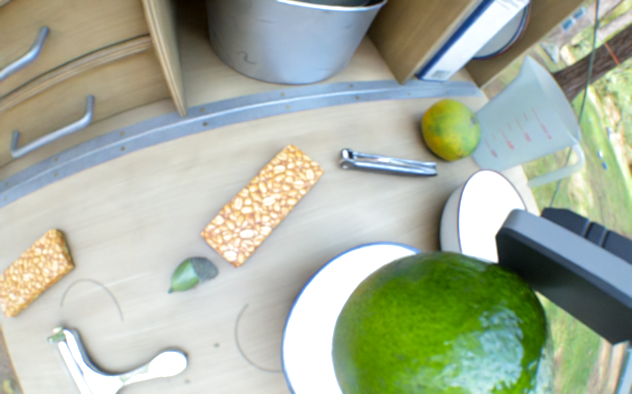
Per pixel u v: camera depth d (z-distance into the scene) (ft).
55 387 0.365
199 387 0.529
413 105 1.009
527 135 0.728
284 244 0.707
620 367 5.862
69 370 0.380
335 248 0.744
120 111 0.651
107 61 0.439
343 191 0.801
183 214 0.651
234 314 0.618
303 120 0.834
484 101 1.227
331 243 0.745
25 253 0.419
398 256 0.654
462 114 0.777
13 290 0.370
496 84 5.809
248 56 0.721
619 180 11.373
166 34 0.445
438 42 0.752
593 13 8.151
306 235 0.731
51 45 0.300
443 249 0.739
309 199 0.764
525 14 0.706
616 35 4.283
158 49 0.435
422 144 0.957
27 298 0.389
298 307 0.603
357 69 0.979
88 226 0.553
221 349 0.581
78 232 0.538
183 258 0.620
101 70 0.467
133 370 0.468
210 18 0.662
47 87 0.386
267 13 0.547
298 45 0.666
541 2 0.652
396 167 0.821
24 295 0.384
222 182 0.706
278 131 0.797
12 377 1.245
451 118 0.789
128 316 0.529
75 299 0.485
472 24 0.696
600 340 5.016
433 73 1.024
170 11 0.552
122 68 0.506
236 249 0.623
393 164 0.802
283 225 0.721
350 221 0.780
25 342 0.367
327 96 0.887
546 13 0.661
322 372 0.599
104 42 0.399
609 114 18.066
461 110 0.780
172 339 0.550
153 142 0.672
